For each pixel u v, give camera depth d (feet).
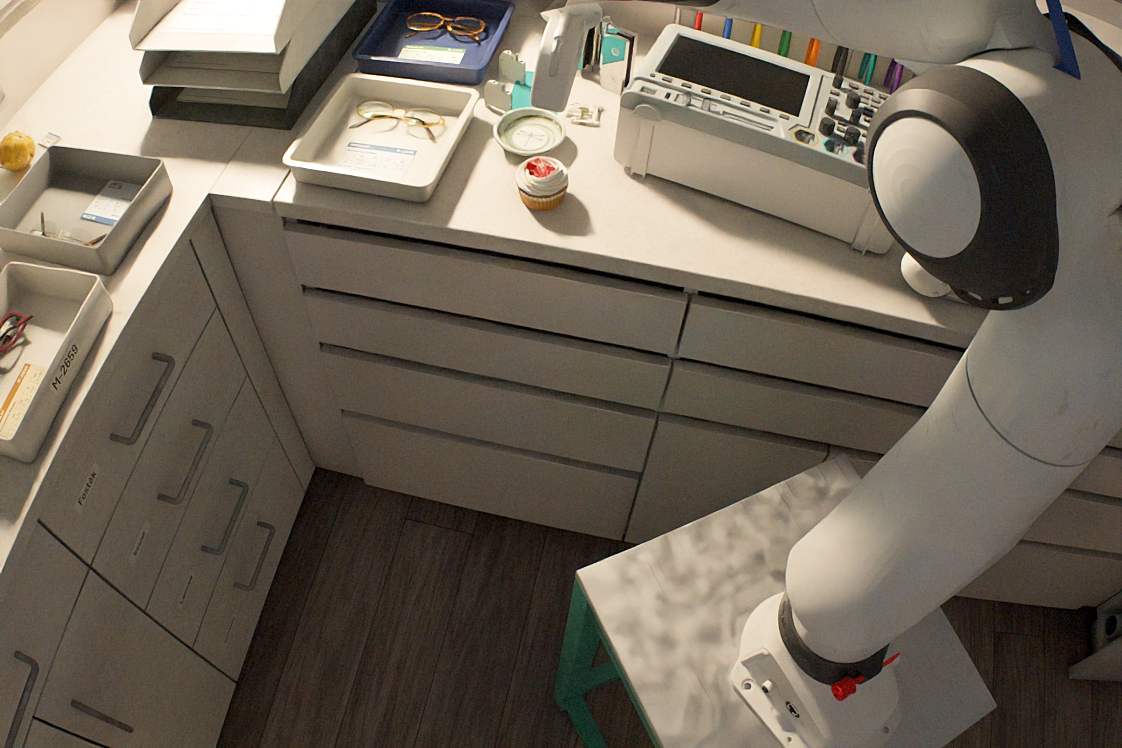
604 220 3.251
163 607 3.554
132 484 3.167
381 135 3.505
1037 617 5.233
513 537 5.580
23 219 3.179
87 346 2.751
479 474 4.909
